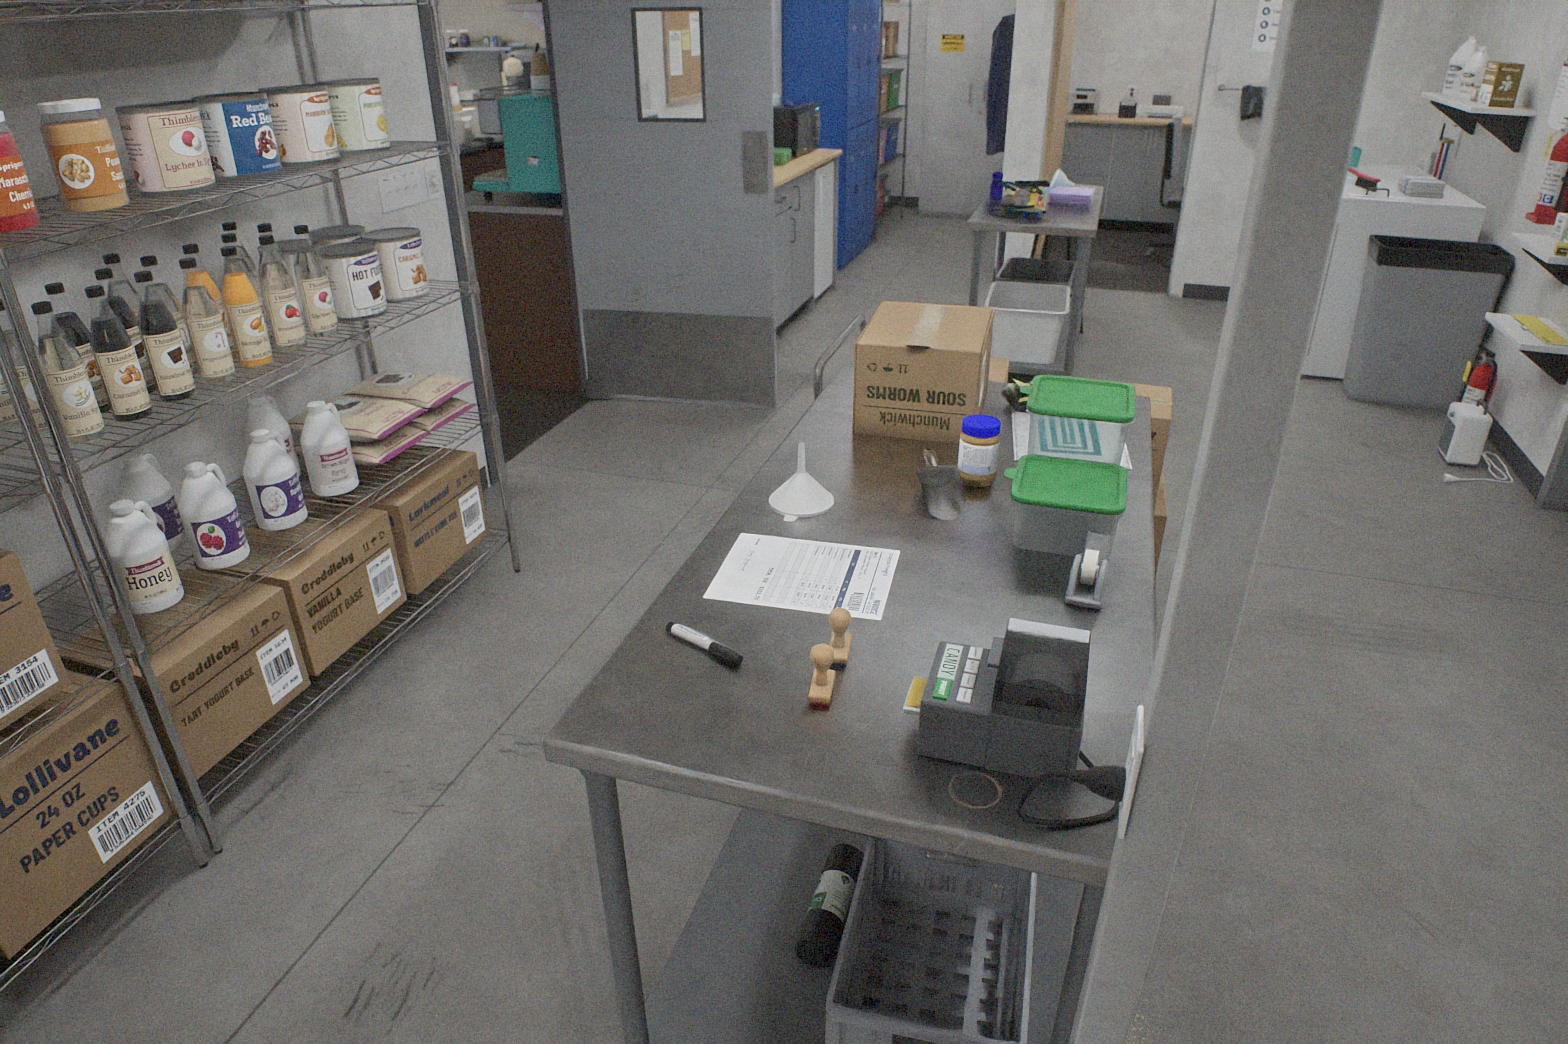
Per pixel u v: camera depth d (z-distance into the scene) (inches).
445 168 133.24
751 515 69.78
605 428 176.56
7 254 79.78
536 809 93.14
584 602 125.48
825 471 76.16
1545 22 164.09
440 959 78.14
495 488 155.19
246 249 103.96
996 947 68.81
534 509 148.62
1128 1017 41.73
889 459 78.04
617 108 162.33
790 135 225.77
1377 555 134.01
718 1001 65.25
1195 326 229.50
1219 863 86.17
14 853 69.58
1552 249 138.23
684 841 89.50
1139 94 323.11
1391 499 149.17
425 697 108.37
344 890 84.33
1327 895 82.63
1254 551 30.67
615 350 183.09
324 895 83.81
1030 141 246.28
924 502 69.69
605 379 186.34
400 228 108.50
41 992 74.51
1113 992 41.31
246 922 81.12
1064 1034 48.68
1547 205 148.91
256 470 91.92
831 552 64.99
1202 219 241.99
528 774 97.43
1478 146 191.08
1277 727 102.37
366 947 79.08
